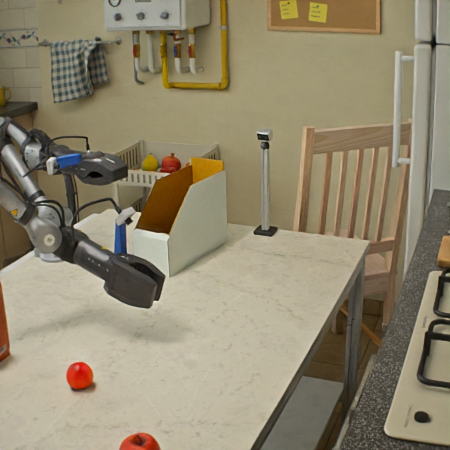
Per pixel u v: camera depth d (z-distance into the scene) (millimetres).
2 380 1419
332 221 3168
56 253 1577
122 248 1569
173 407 1333
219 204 2059
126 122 3399
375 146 2283
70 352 1531
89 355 1519
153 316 1689
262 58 3038
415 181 2036
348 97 2952
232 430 1260
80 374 1371
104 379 1428
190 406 1335
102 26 3275
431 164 2003
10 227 3521
